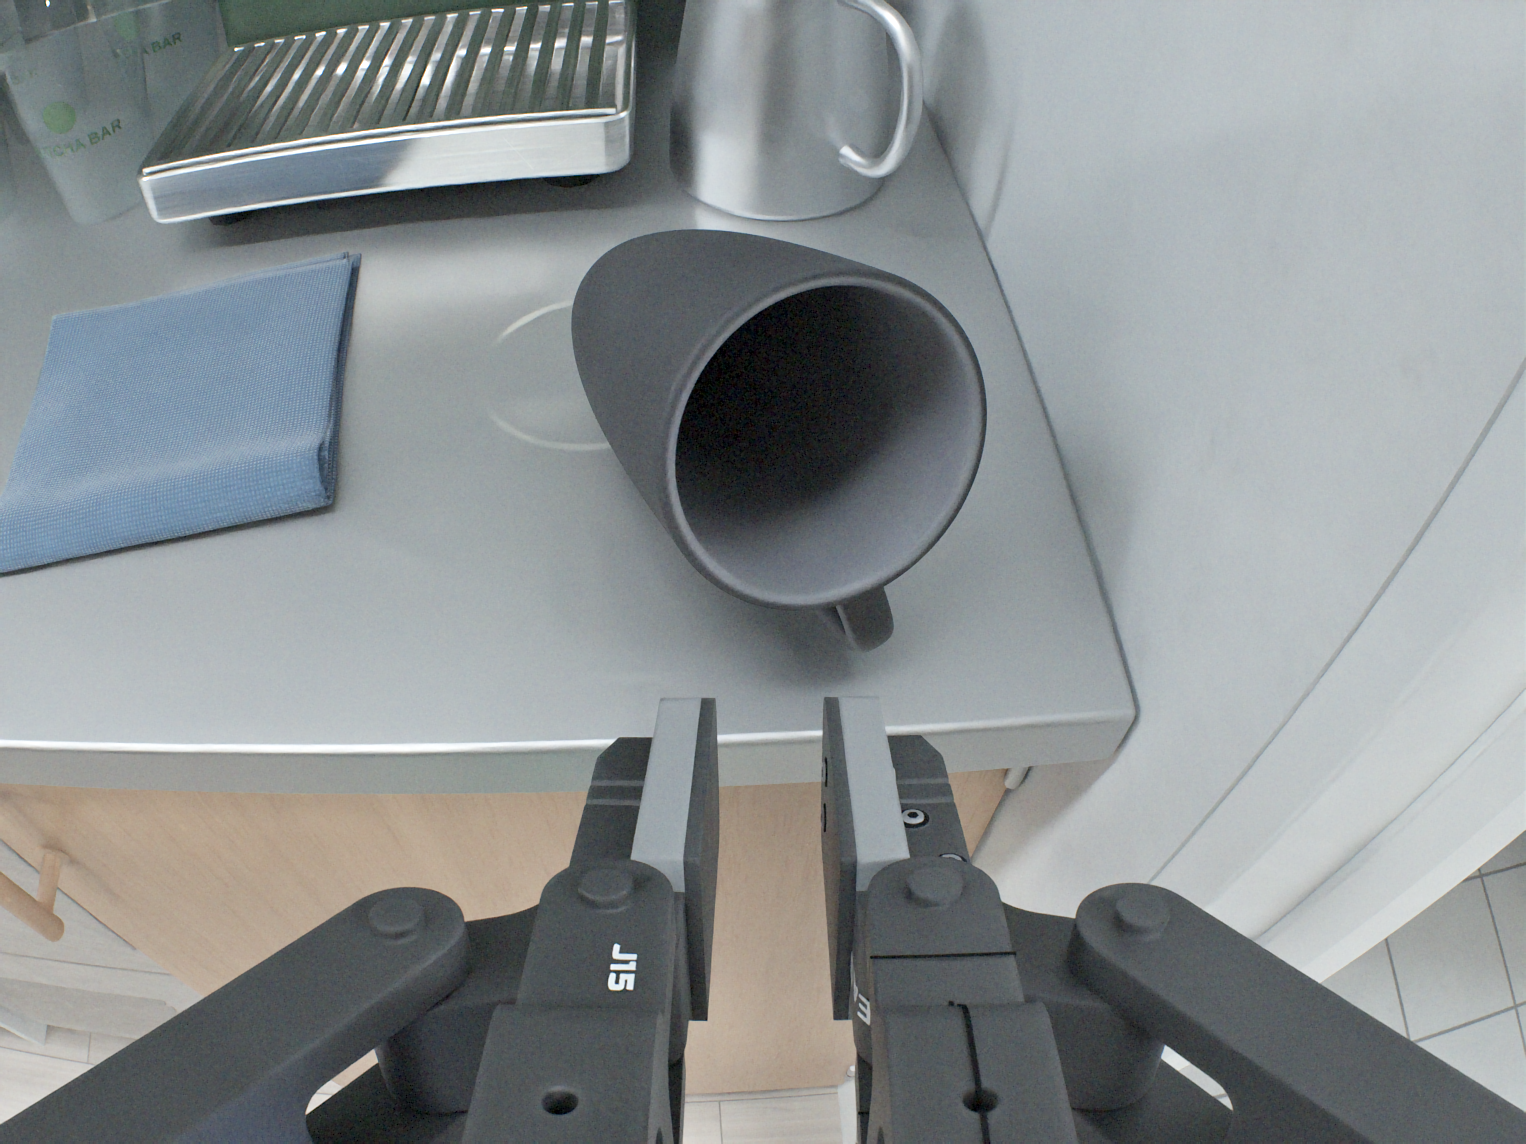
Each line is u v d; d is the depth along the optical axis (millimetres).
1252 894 266
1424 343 167
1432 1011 1081
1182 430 280
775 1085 965
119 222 470
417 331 409
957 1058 69
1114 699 315
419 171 426
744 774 322
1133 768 323
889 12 363
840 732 125
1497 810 235
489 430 376
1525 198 131
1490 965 1109
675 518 248
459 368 396
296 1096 74
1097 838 354
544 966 86
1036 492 364
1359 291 187
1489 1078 1015
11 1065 998
